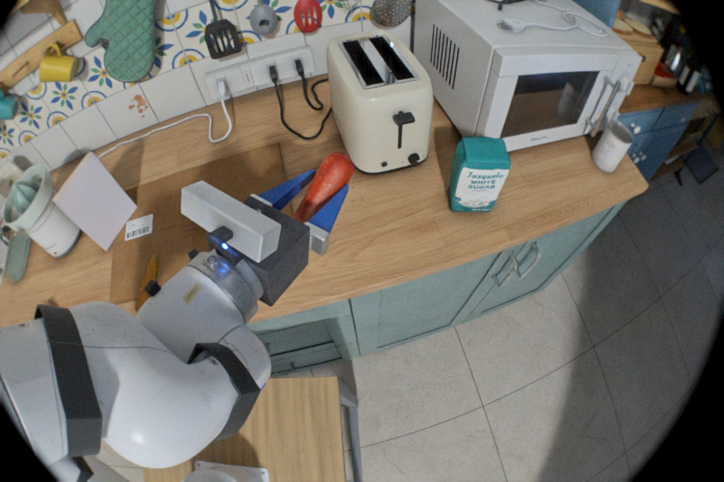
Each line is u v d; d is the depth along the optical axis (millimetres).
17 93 577
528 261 846
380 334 1008
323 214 377
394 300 760
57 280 615
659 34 866
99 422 114
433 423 1131
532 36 520
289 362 1042
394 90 556
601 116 605
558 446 982
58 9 466
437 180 685
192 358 227
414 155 660
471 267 727
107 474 218
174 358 184
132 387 143
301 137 771
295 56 807
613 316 1247
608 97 615
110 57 596
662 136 1025
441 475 1005
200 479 358
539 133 670
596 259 1417
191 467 425
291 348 894
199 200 261
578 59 504
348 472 1048
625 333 1188
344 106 615
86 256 647
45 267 637
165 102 825
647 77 797
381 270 591
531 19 564
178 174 745
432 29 687
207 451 444
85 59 620
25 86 578
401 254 605
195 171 745
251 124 819
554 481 893
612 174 665
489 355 1254
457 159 557
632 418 951
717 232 1355
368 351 1162
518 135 660
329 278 590
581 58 502
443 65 702
